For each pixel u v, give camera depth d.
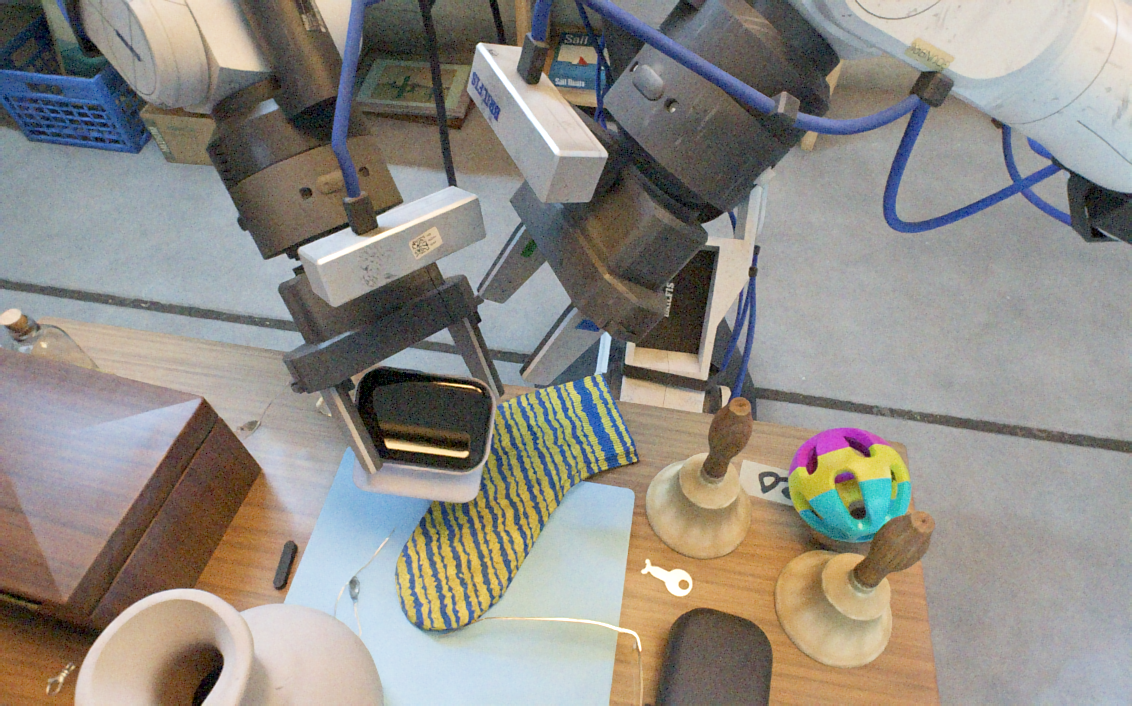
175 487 0.462
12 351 0.493
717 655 0.432
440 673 0.468
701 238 0.350
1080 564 1.373
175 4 0.331
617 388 0.881
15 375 0.481
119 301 1.781
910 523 0.371
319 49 0.340
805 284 1.808
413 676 0.467
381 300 0.400
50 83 1.948
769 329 1.720
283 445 0.575
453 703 0.457
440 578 0.490
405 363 1.658
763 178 0.333
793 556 0.520
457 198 0.351
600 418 0.572
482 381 0.455
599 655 0.475
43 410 0.465
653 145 0.313
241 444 0.525
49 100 2.192
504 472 0.539
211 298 1.778
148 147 2.138
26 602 0.415
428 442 0.436
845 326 1.726
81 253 1.872
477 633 0.483
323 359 0.382
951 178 2.057
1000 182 2.047
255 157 0.358
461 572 0.493
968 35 0.273
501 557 0.499
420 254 0.342
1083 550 1.390
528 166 0.286
